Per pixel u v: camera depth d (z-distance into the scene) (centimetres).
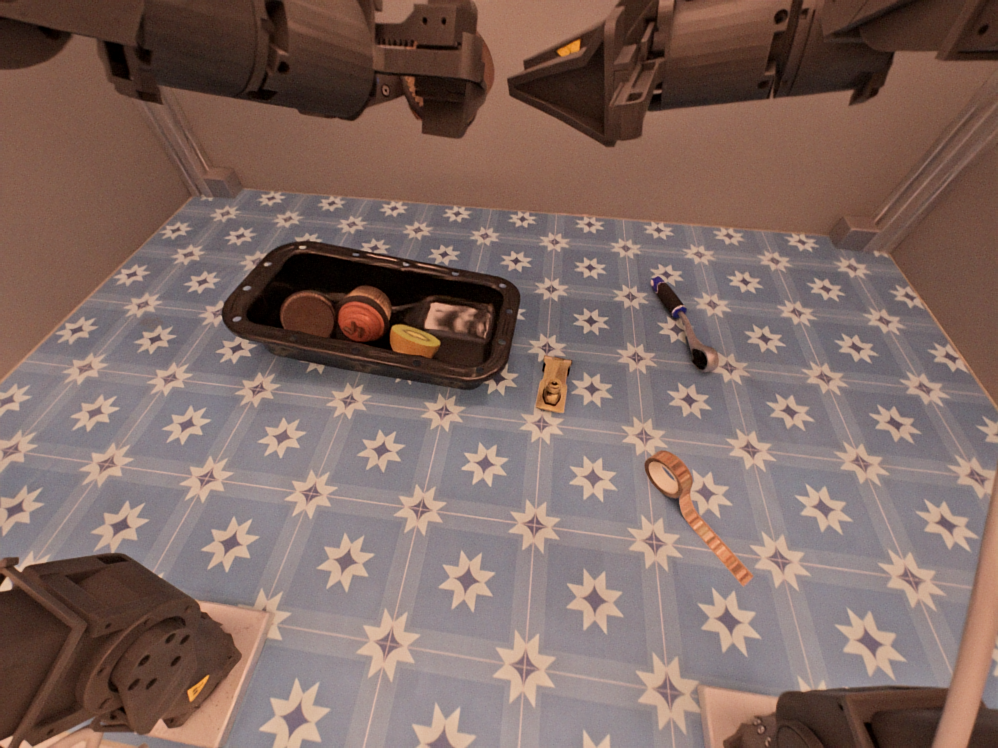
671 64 22.4
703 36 21.3
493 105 57.3
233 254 62.5
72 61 51.9
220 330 53.2
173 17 14.2
